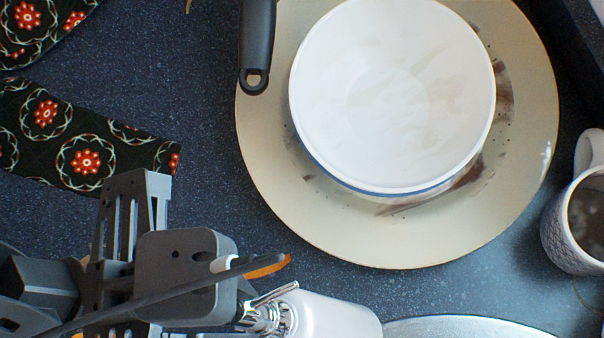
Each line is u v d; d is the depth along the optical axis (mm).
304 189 891
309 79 862
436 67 880
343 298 902
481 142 824
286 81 909
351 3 844
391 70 891
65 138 916
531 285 904
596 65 867
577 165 895
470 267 907
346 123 882
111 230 641
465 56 858
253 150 896
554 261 895
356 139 879
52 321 572
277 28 915
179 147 922
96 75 937
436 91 883
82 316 600
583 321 899
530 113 902
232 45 942
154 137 925
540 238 911
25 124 925
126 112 931
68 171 918
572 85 935
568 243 821
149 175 638
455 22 846
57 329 552
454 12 843
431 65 882
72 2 924
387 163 868
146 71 938
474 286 904
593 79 887
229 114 931
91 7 933
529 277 905
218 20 946
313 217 886
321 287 904
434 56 879
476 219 886
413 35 878
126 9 948
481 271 906
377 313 900
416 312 900
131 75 937
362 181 828
